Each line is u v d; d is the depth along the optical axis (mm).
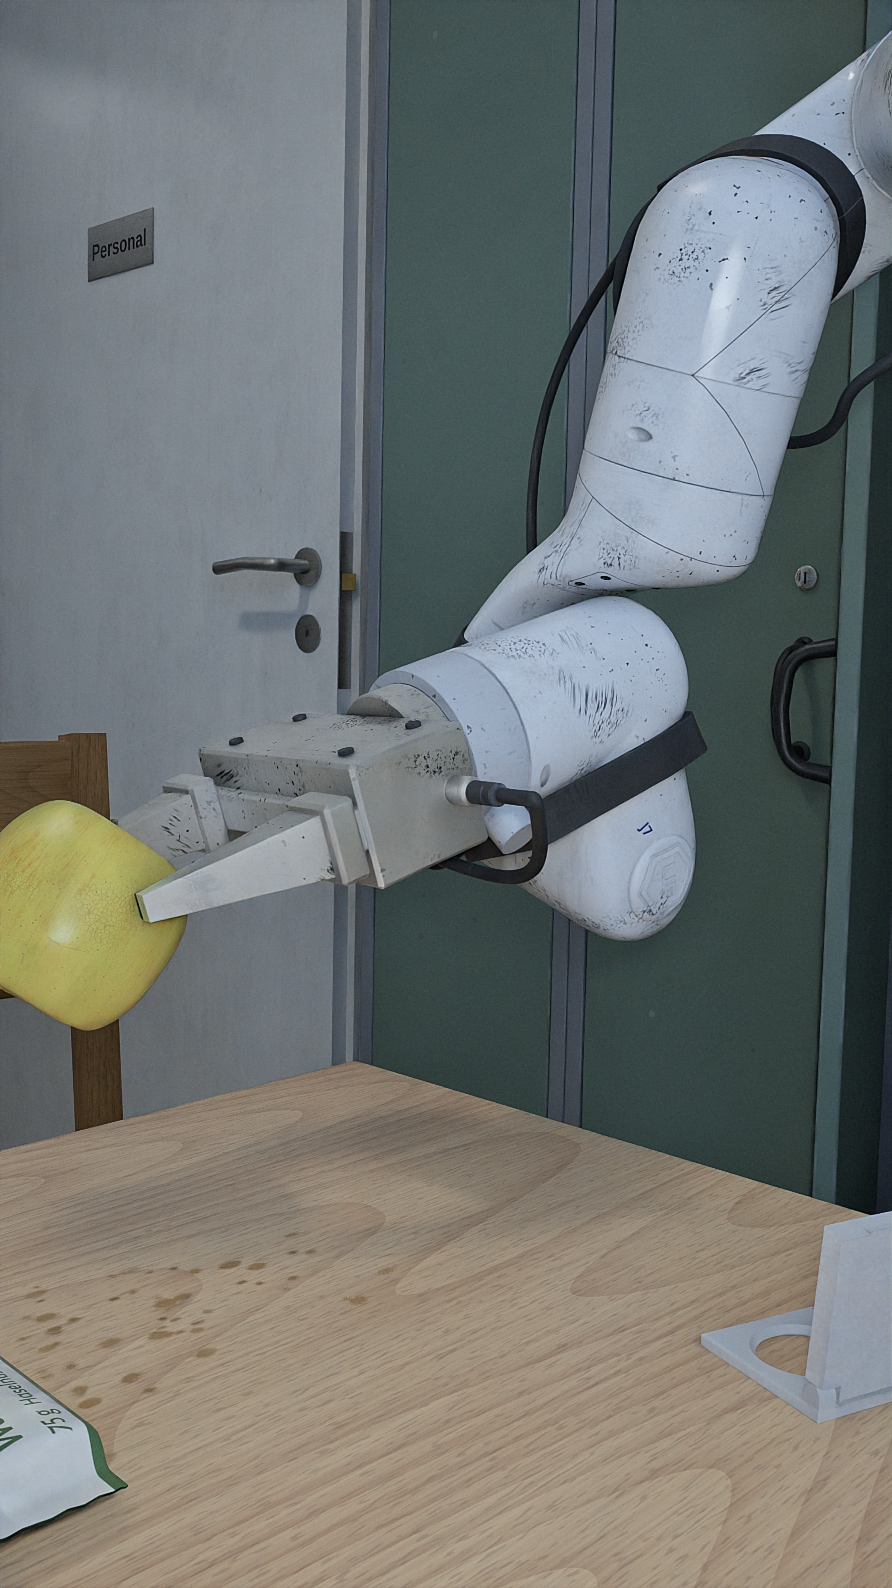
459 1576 317
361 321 1896
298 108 1919
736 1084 1330
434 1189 546
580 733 606
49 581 2390
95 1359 411
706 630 1326
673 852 654
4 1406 347
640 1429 379
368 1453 365
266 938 2055
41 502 2394
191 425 2110
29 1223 506
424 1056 1604
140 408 2193
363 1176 558
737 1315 447
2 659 2504
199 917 2159
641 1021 1399
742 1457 367
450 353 1523
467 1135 609
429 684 579
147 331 2171
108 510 2265
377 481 1607
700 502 600
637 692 623
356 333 1902
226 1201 530
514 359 1464
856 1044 1060
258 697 2039
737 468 598
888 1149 1291
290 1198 534
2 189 2425
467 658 597
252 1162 571
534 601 670
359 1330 432
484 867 594
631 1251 493
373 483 1612
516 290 1458
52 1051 2460
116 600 2263
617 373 606
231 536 2061
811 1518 342
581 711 605
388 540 1600
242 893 500
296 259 1937
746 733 1303
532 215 1439
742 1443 374
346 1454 365
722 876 1328
